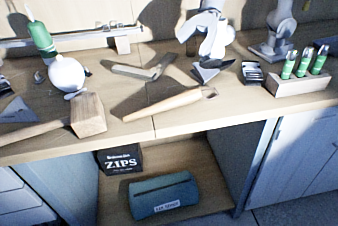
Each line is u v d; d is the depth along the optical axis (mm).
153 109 610
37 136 580
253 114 623
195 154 1413
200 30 679
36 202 707
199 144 1472
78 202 927
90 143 563
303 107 650
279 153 826
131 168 1292
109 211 1159
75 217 869
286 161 881
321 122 745
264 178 942
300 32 1006
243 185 999
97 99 591
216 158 1364
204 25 663
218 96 679
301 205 1293
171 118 614
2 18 809
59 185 779
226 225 1224
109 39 939
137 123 604
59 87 687
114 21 895
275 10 789
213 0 661
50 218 791
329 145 866
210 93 691
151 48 933
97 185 1253
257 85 707
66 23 862
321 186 1149
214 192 1219
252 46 891
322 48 613
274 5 993
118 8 865
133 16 897
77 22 868
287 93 662
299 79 646
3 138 541
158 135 598
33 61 883
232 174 1122
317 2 1029
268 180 964
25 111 651
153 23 933
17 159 547
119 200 1202
